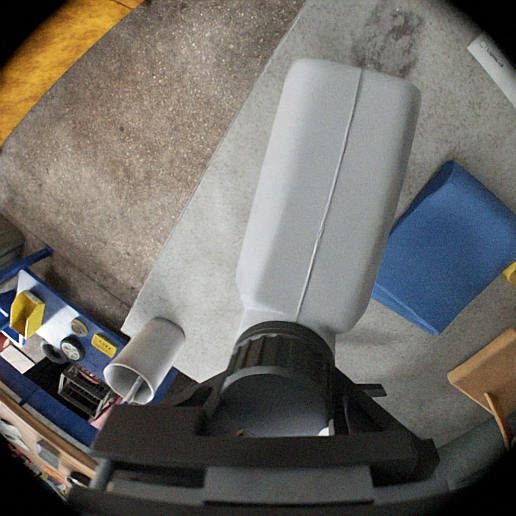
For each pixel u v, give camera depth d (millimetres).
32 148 1383
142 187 1347
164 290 418
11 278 1758
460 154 267
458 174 256
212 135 1181
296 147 100
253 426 96
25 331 1607
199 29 1015
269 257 104
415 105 99
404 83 95
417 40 234
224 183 332
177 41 1048
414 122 103
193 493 64
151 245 1475
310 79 99
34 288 1539
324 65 97
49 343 1815
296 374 83
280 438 67
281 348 91
